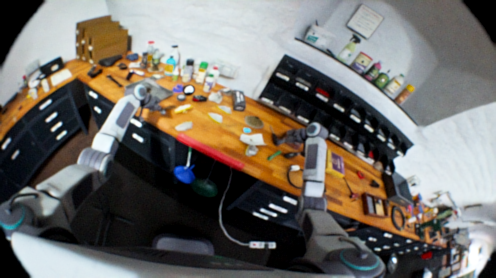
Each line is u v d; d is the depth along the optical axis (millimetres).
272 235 1370
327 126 1073
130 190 1146
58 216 90
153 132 885
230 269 95
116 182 1124
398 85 775
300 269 141
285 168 879
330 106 1077
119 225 903
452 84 504
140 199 1140
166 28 945
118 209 986
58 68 590
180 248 828
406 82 964
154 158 1155
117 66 951
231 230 1278
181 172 1117
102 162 282
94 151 282
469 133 450
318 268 129
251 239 1276
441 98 638
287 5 575
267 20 717
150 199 1182
